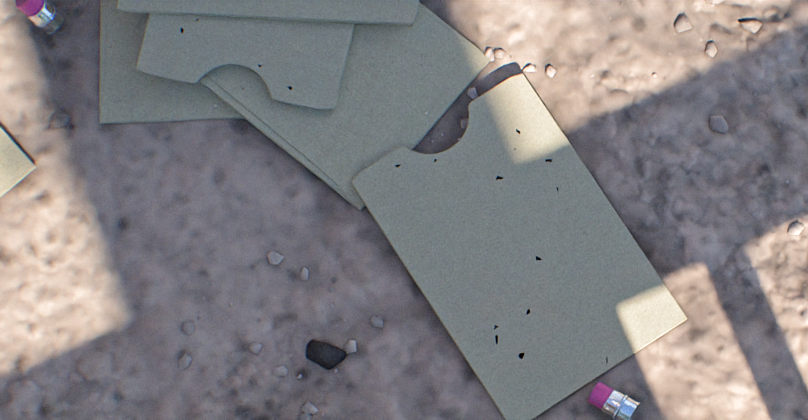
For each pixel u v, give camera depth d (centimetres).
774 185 67.4
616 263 66.7
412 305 66.8
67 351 66.7
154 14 67.9
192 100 68.2
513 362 66.1
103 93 68.3
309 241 67.3
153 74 67.6
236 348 66.6
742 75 68.2
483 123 67.5
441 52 68.3
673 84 68.1
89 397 66.3
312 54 67.8
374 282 66.9
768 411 65.8
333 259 67.1
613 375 66.2
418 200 67.0
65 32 68.9
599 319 66.3
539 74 68.3
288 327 66.7
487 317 66.3
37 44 68.8
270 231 67.4
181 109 68.2
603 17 68.7
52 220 67.6
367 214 67.4
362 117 67.8
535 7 68.8
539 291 66.5
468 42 68.4
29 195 67.8
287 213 67.5
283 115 67.8
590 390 66.1
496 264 66.6
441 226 66.9
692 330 66.4
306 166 67.5
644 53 68.4
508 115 67.5
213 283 67.0
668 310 66.4
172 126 68.2
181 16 67.9
